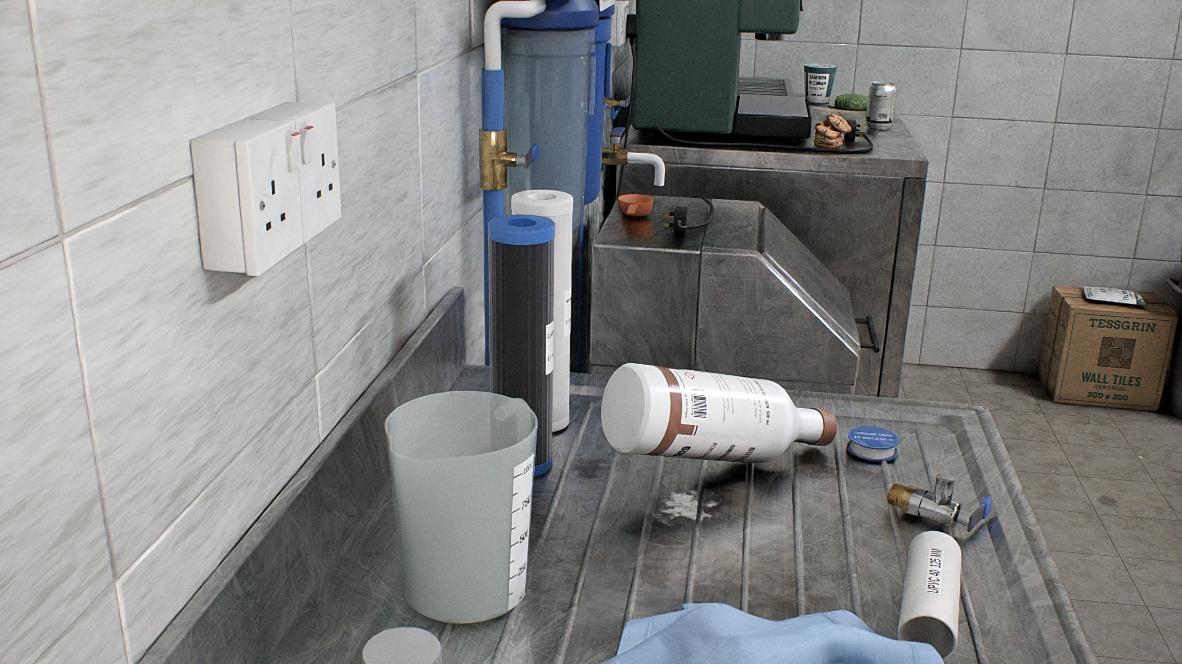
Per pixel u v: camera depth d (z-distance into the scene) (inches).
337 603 34.18
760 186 99.67
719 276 79.37
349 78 36.49
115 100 23.12
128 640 25.23
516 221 40.45
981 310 139.43
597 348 82.73
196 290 27.31
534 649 32.71
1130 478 114.92
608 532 38.96
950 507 39.25
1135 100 127.92
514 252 39.10
